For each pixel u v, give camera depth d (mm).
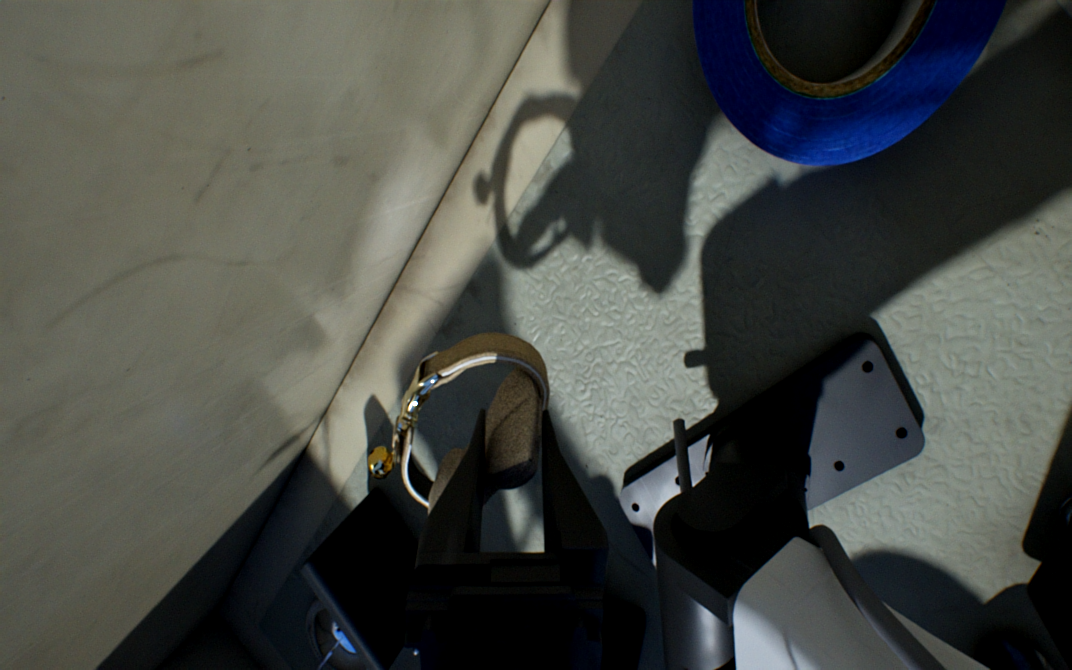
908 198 322
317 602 595
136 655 517
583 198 387
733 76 293
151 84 163
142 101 164
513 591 215
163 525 376
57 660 375
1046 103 292
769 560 262
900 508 368
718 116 345
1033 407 328
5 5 125
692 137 353
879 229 331
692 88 346
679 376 397
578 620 218
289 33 194
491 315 437
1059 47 285
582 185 385
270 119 213
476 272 431
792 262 352
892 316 340
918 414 349
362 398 507
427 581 228
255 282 278
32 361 193
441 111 333
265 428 421
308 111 229
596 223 389
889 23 304
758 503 285
